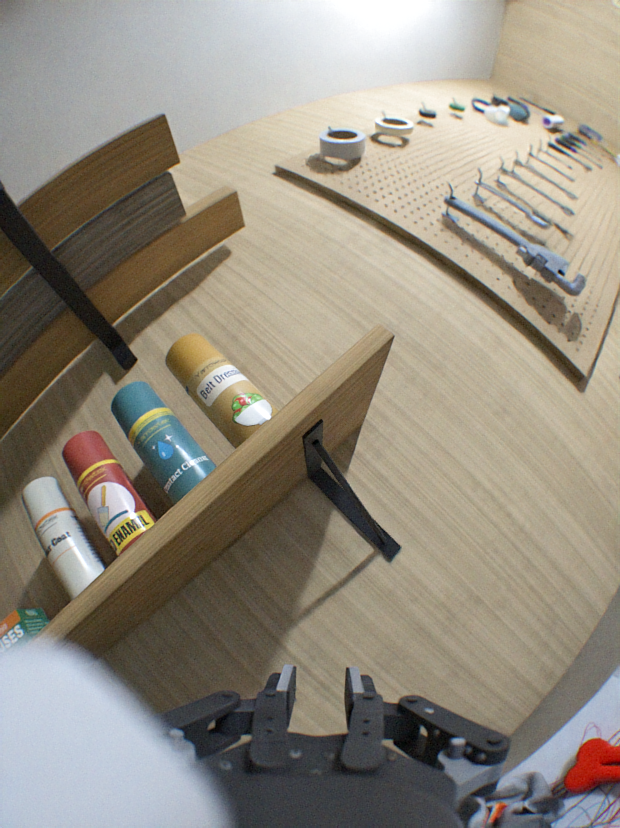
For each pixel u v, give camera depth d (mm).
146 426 363
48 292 391
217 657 379
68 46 308
